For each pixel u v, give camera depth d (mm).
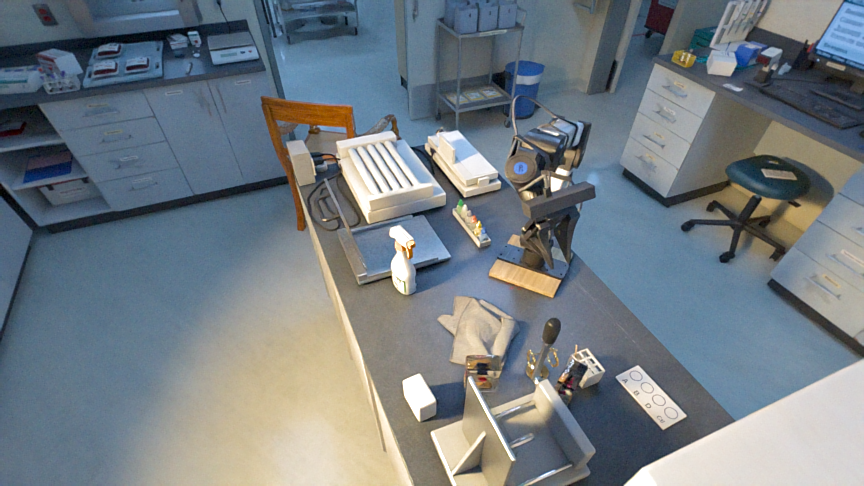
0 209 2371
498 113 3915
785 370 2071
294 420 1891
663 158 2778
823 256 2087
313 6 5268
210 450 1796
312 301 2366
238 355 2122
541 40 3829
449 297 1252
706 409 1011
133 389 1990
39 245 2672
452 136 1743
